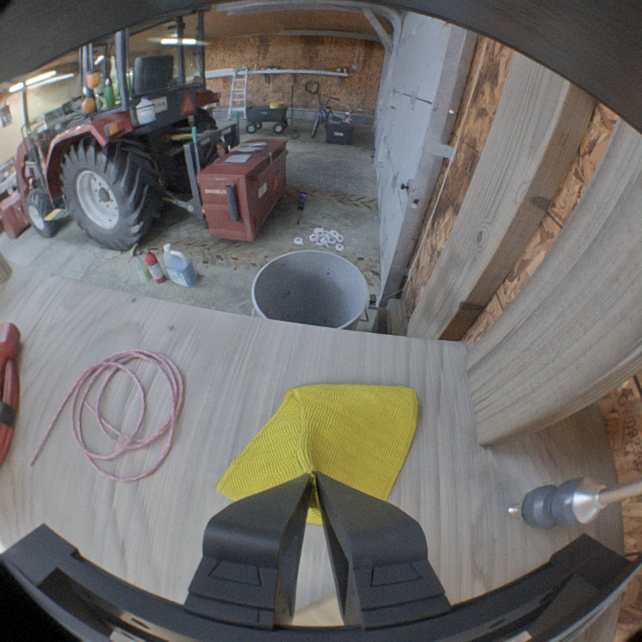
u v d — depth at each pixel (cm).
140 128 120.9
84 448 10.2
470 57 57.1
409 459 15.9
